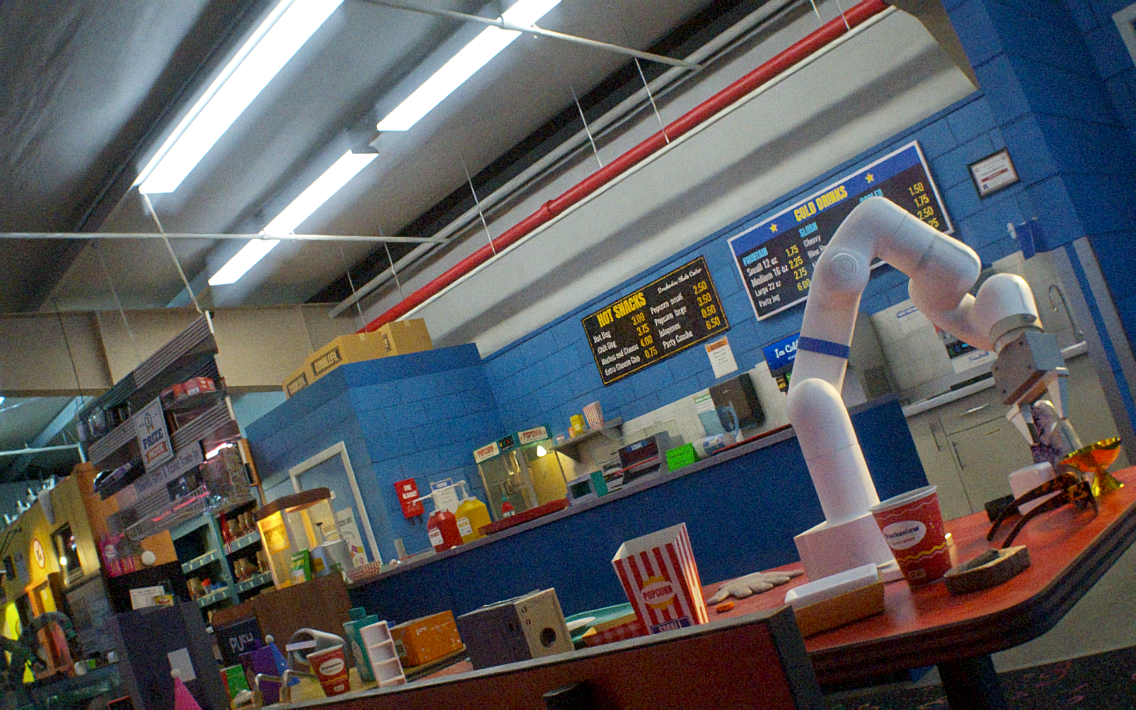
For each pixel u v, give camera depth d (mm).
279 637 5363
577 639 1844
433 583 5453
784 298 7078
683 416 7852
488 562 5110
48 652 9438
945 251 1485
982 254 6125
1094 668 2950
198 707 2573
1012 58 3096
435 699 977
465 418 8979
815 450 1504
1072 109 3374
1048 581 1021
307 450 8845
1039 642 3484
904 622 1105
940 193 6246
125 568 8348
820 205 6792
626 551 1557
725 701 738
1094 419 5193
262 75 6131
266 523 6951
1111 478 1418
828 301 1603
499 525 5077
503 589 5061
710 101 6923
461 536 5768
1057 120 3198
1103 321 2981
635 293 8006
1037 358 1391
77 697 7589
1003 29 3145
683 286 7688
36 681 9923
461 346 9214
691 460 4243
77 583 8687
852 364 6350
